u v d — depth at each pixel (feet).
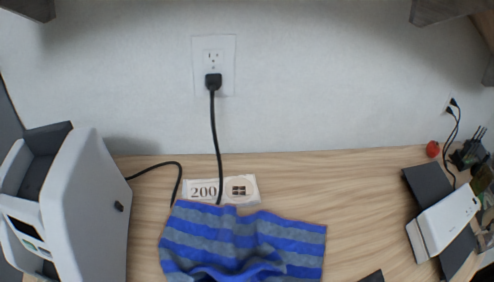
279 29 0.924
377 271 0.772
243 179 1.285
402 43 0.927
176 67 1.024
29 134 0.566
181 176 1.289
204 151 1.509
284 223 1.065
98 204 0.670
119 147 1.396
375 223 1.040
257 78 1.129
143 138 1.359
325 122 1.410
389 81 1.163
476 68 0.909
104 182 0.766
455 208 0.742
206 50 0.960
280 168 1.391
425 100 1.297
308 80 1.157
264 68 1.087
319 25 0.904
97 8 0.648
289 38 0.963
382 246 0.903
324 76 1.140
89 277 0.416
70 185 0.487
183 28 0.870
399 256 0.817
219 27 0.894
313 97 1.249
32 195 0.488
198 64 1.015
